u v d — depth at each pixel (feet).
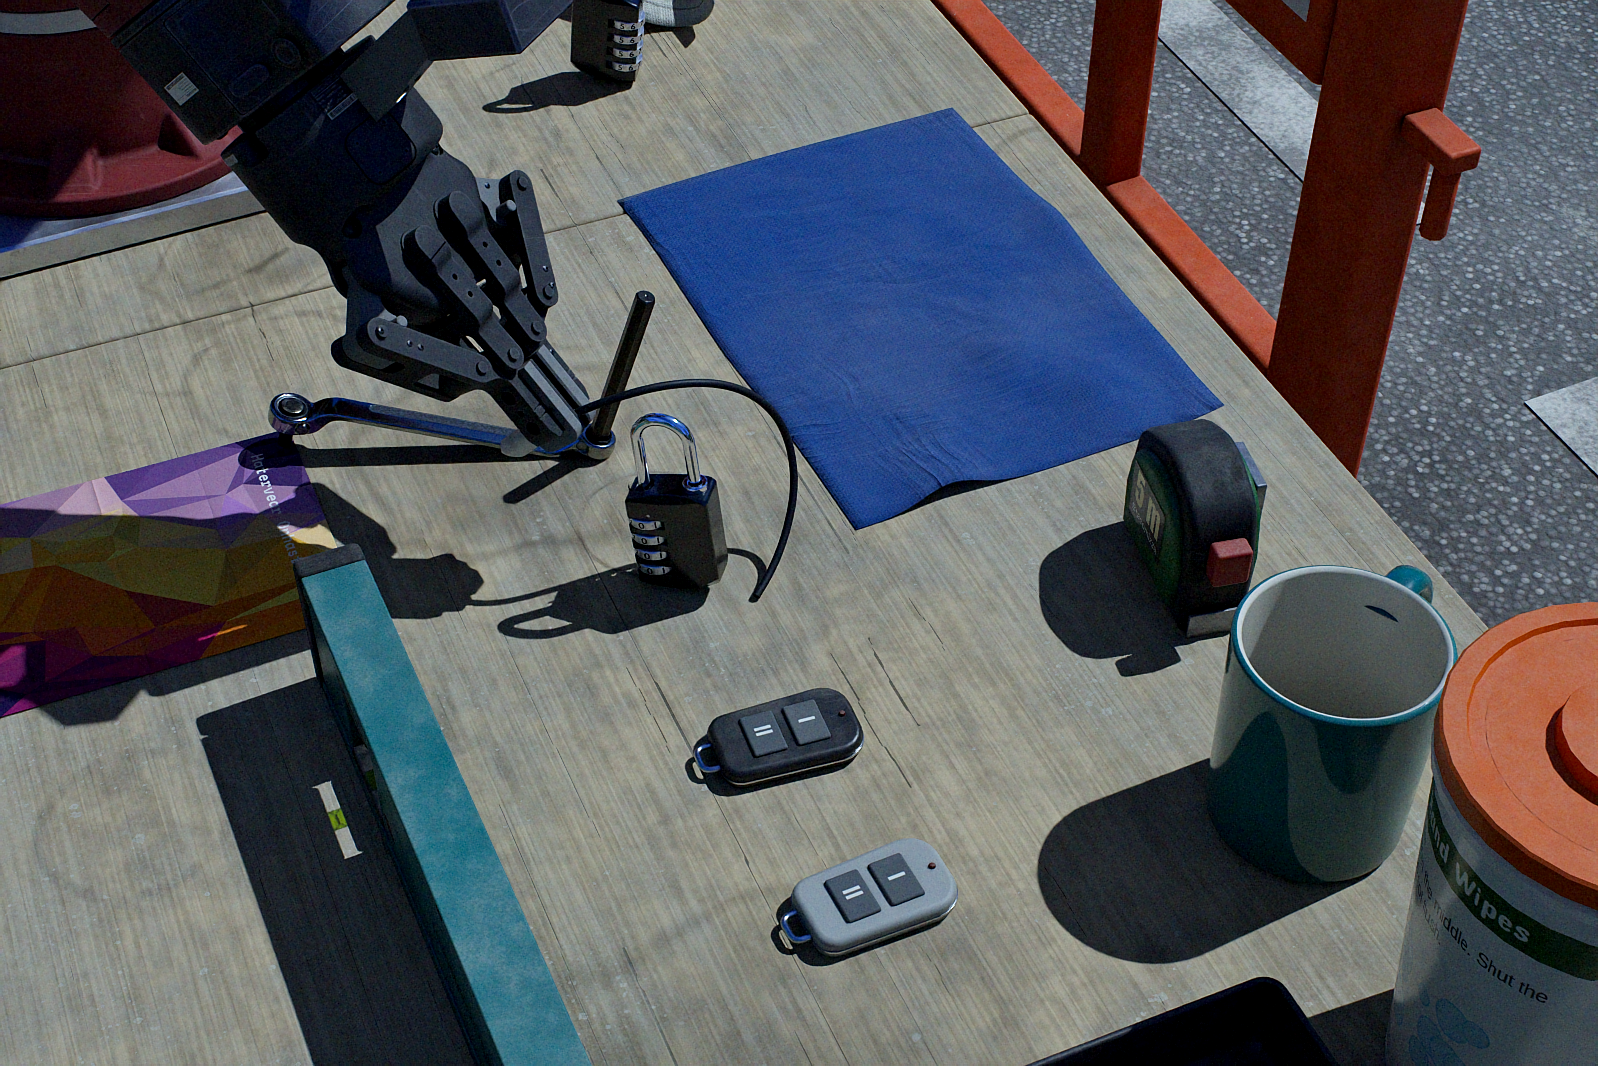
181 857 2.851
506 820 2.894
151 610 3.152
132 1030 2.670
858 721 2.972
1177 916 2.790
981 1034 2.669
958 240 3.752
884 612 3.157
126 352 3.554
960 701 3.040
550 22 2.677
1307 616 2.826
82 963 2.738
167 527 3.270
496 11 2.604
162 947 2.754
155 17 2.733
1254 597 2.742
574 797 2.921
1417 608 2.741
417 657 3.095
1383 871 2.840
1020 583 3.197
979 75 4.116
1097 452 3.391
